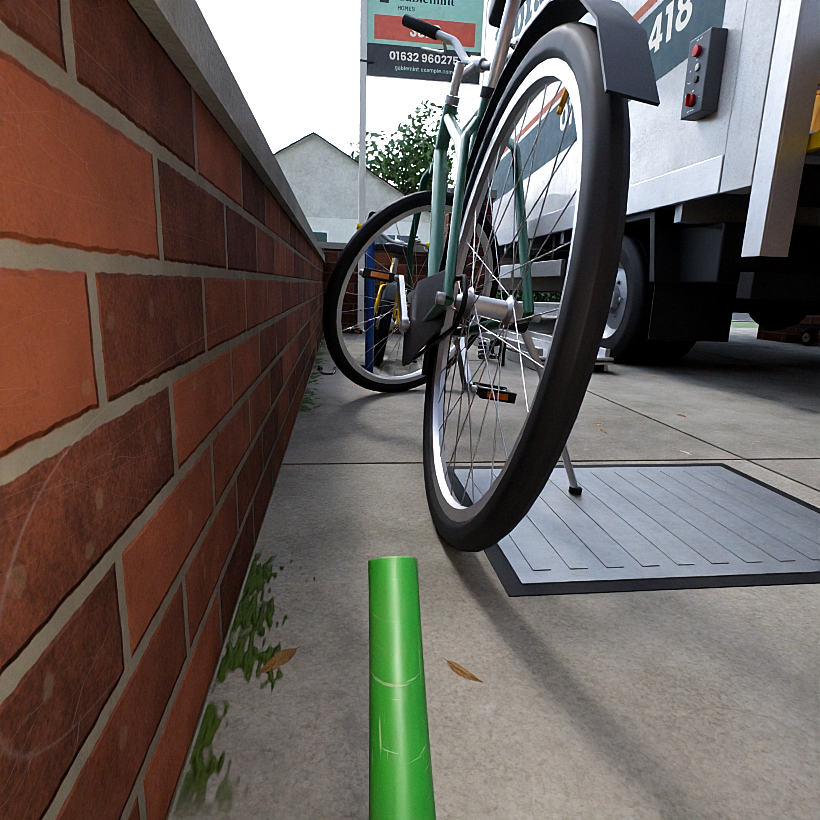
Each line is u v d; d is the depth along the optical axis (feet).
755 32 6.010
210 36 1.465
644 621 2.097
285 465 3.751
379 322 8.516
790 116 5.668
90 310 0.871
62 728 0.784
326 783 1.376
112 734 0.958
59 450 0.775
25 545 0.691
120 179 0.990
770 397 6.879
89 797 0.870
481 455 4.115
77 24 0.827
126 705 1.021
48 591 0.746
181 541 1.376
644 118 8.195
